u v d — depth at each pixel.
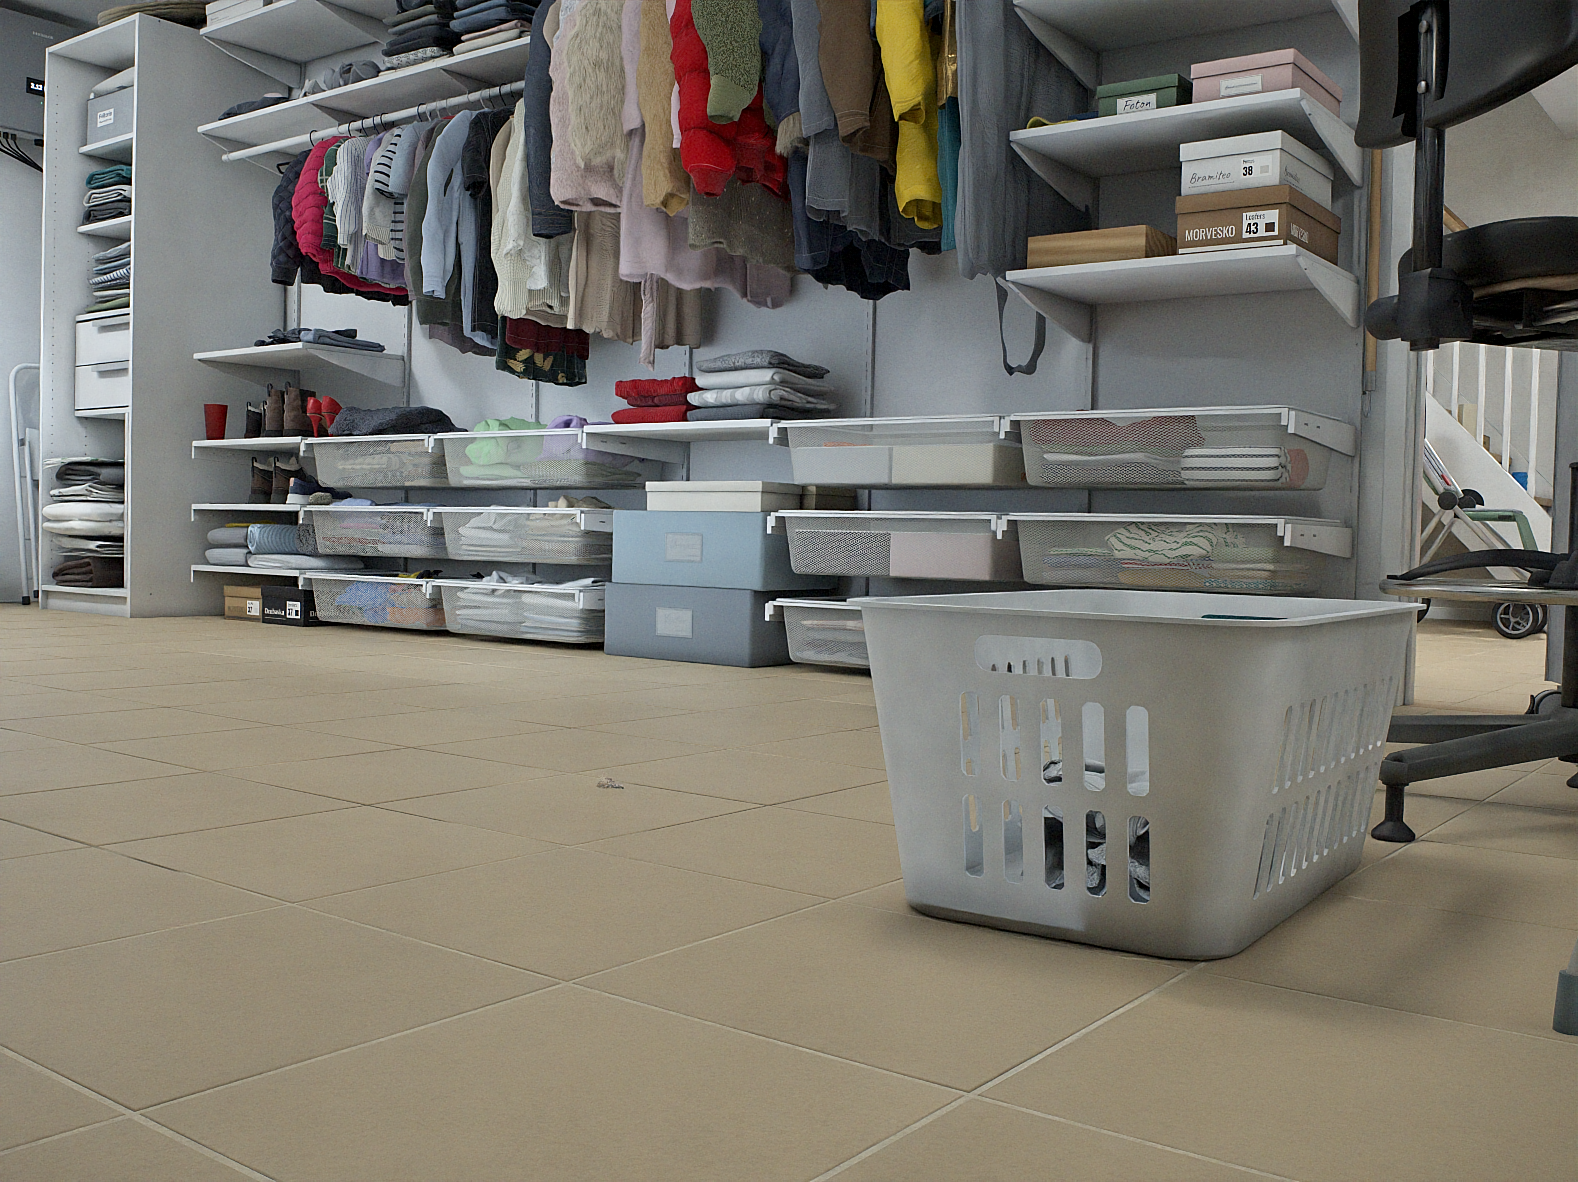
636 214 3.586
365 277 4.558
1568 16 1.534
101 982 1.039
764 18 3.319
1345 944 1.222
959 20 3.059
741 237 3.604
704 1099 0.857
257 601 4.913
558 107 3.621
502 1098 0.850
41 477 5.318
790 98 3.282
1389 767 1.658
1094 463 3.206
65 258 5.346
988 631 1.208
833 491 3.803
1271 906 1.236
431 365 4.923
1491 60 1.597
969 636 1.219
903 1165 0.772
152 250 4.967
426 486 4.569
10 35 5.446
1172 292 3.274
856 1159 0.780
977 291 3.687
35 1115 0.800
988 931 1.247
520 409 4.672
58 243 5.322
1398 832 1.654
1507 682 3.735
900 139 3.276
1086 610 1.710
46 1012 0.970
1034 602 1.603
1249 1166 0.777
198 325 5.117
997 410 3.660
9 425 5.671
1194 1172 0.769
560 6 3.759
